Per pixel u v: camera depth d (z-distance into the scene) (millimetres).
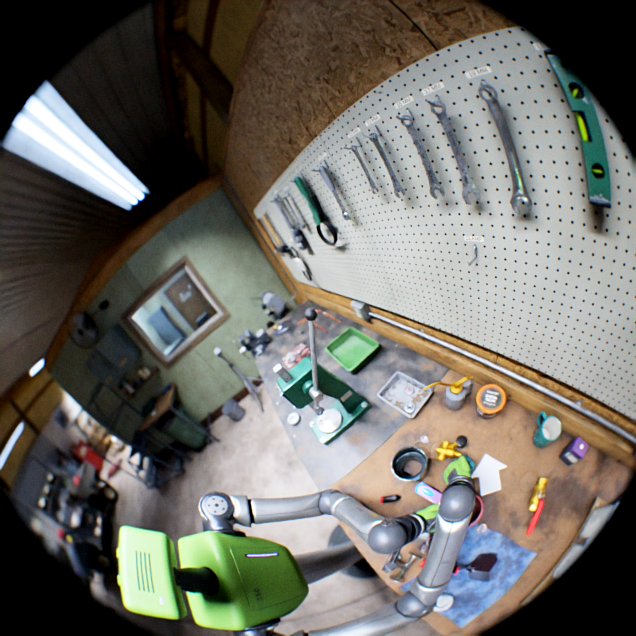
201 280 2064
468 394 591
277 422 2089
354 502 368
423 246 482
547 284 215
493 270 331
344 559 447
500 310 366
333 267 1046
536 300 255
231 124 764
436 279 516
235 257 2185
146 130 1341
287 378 623
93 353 1363
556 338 229
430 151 274
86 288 1349
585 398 158
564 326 200
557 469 161
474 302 435
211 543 212
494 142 156
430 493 373
